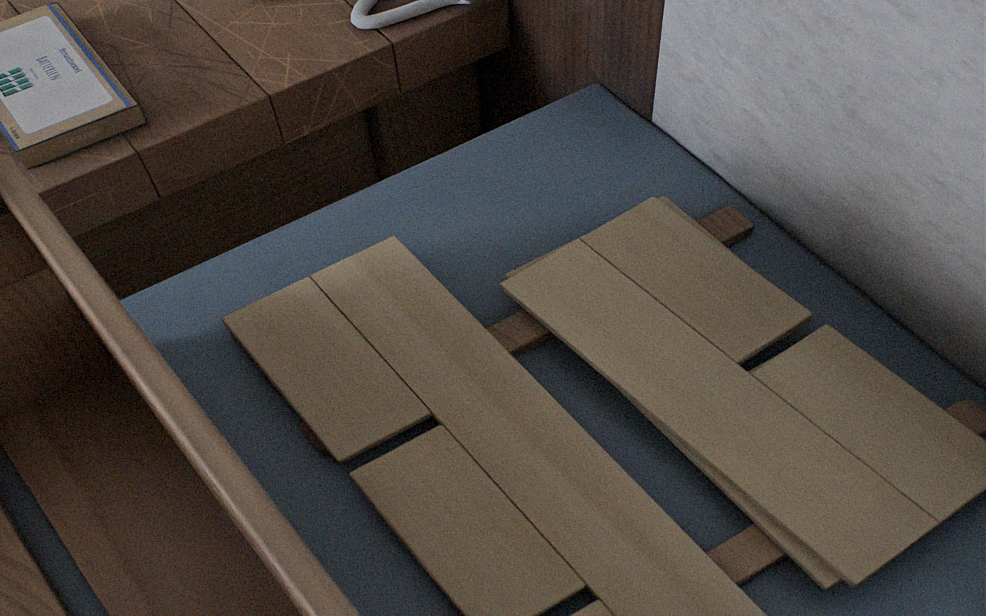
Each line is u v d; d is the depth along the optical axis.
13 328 0.383
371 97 0.535
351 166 0.617
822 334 0.416
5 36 0.507
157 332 0.443
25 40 0.505
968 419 0.403
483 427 0.403
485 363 0.418
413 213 0.472
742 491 0.384
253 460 0.411
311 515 0.398
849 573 0.365
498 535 0.380
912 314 0.428
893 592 0.376
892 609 0.373
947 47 0.338
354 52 0.513
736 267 0.434
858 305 0.440
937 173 0.373
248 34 0.522
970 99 0.343
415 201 0.476
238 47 0.517
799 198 0.444
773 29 0.397
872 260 0.429
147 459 0.404
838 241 0.439
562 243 0.461
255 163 0.576
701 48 0.438
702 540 0.388
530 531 0.381
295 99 0.510
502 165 0.486
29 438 0.410
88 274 0.312
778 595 0.377
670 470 0.403
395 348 0.423
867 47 0.365
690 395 0.403
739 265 0.434
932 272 0.405
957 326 0.411
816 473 0.385
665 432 0.401
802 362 0.409
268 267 0.459
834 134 0.404
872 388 0.402
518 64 0.568
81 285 0.310
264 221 0.613
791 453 0.389
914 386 0.419
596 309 0.425
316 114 0.524
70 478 0.400
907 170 0.384
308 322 0.431
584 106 0.503
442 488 0.391
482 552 0.377
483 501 0.387
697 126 0.472
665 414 0.399
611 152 0.488
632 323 0.421
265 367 0.420
